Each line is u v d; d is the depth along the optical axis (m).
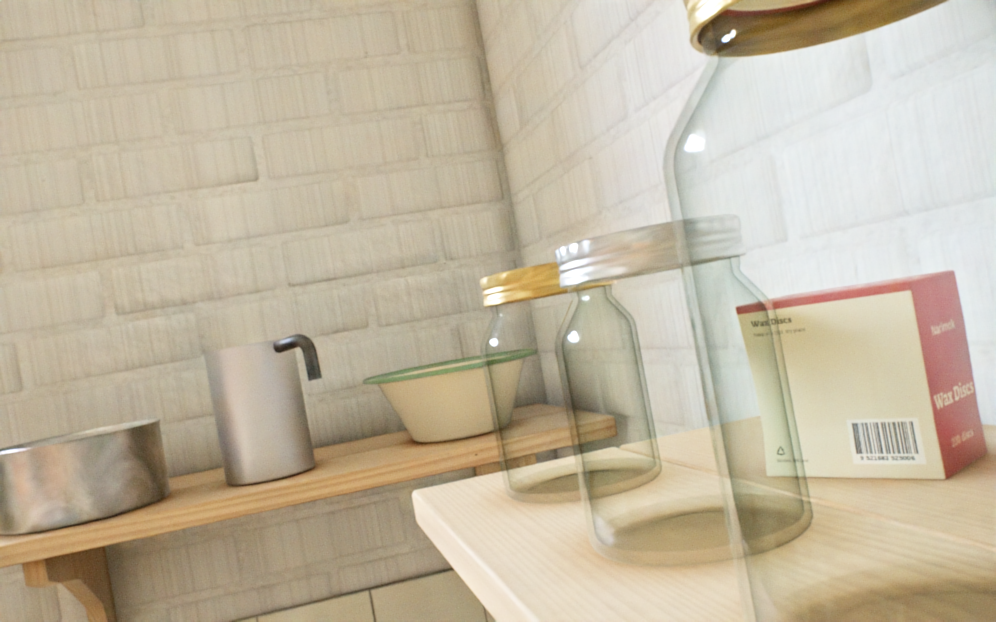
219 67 1.208
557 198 1.080
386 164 1.251
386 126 1.251
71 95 1.169
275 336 1.205
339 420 1.217
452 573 1.227
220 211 1.198
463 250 1.265
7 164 1.149
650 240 0.320
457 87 1.276
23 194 1.148
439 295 1.254
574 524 0.408
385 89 1.254
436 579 1.222
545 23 1.018
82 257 1.159
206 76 1.206
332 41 1.242
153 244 1.179
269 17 1.228
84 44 1.174
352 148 1.239
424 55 1.271
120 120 1.178
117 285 1.166
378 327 1.237
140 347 1.168
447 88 1.273
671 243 0.320
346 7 1.251
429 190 1.260
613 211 0.924
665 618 0.271
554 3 0.980
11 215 1.146
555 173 1.081
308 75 1.233
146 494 0.932
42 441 1.027
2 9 1.155
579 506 0.442
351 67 1.248
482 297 1.267
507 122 1.231
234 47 1.215
